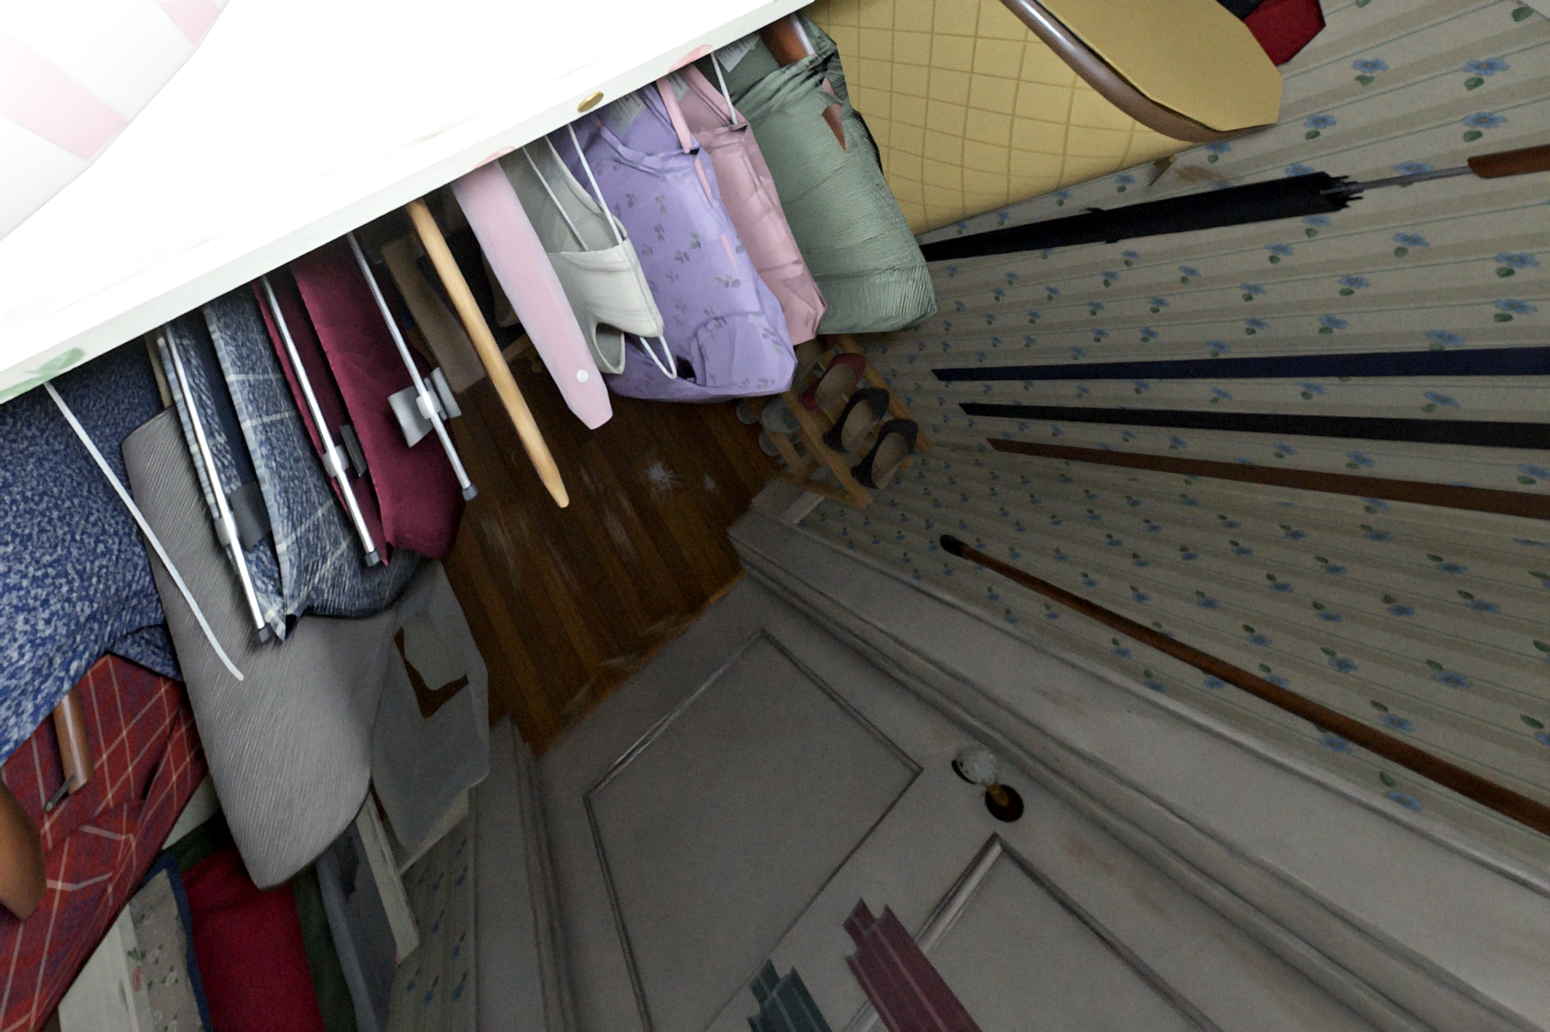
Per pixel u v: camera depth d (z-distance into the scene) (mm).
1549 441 541
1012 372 1042
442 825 1141
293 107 118
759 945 757
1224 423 776
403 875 1092
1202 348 801
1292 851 497
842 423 1297
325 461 243
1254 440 795
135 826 376
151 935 572
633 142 454
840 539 1273
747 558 1487
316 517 295
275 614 237
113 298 98
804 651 1158
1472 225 554
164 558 273
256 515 245
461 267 1171
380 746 1070
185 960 574
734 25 146
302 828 268
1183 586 768
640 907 889
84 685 392
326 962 665
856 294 414
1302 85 610
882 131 580
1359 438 660
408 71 124
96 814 359
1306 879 480
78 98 96
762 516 1517
